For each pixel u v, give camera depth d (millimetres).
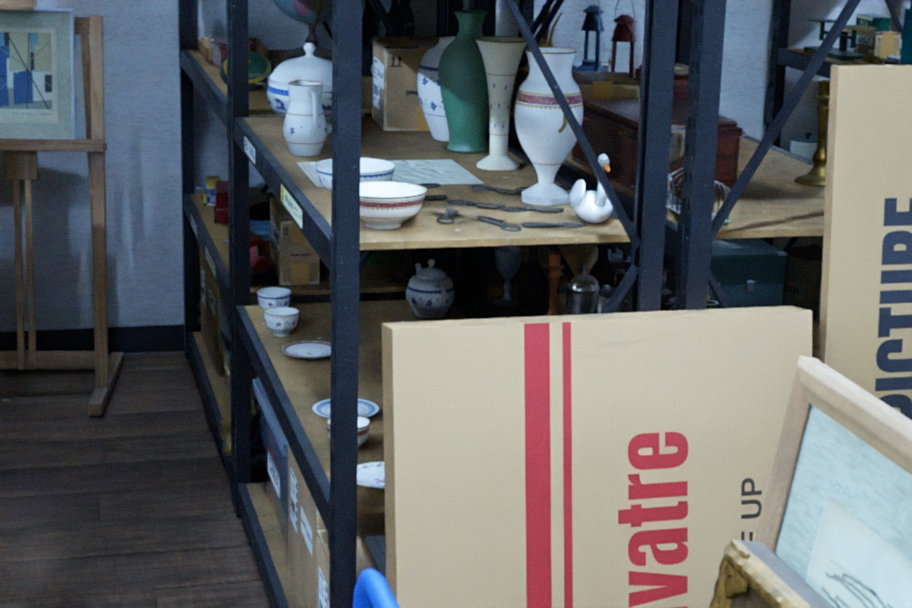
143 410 5465
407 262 4745
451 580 2944
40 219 5877
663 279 3505
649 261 3053
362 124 4262
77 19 5344
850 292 3097
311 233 3170
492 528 2952
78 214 5905
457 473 2926
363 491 3180
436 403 2904
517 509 2960
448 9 4383
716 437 3039
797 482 1893
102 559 4315
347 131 2854
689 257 3070
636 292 3122
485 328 2912
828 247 3077
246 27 4267
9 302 5925
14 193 5391
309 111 3769
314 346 4056
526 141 3305
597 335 2963
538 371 2943
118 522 4554
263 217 5530
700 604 3065
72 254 5936
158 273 6028
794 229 3172
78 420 5354
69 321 5995
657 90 2971
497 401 2931
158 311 6064
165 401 5560
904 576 1665
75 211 5899
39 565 4269
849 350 3117
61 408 5463
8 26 5297
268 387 3862
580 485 2984
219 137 5955
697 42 2991
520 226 3134
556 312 4208
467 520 2939
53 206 5876
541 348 2940
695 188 3038
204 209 5628
